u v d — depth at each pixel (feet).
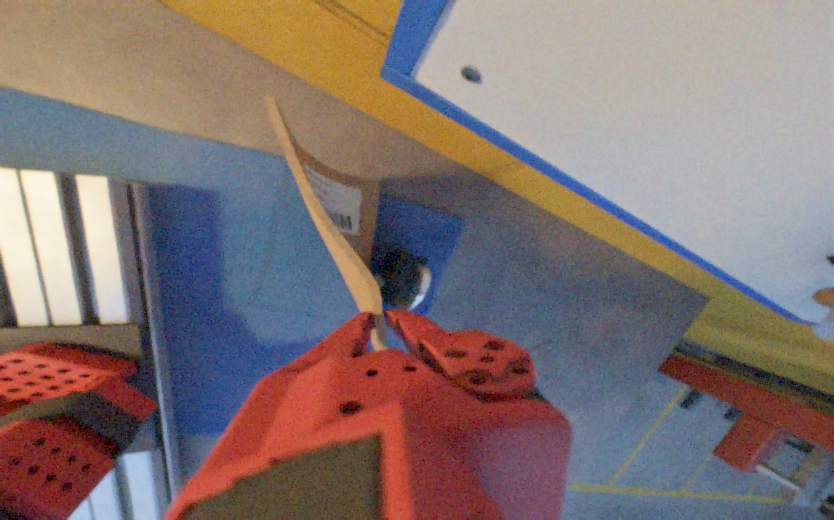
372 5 0.413
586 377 1.324
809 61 0.239
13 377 0.545
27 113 0.603
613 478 6.943
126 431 0.490
